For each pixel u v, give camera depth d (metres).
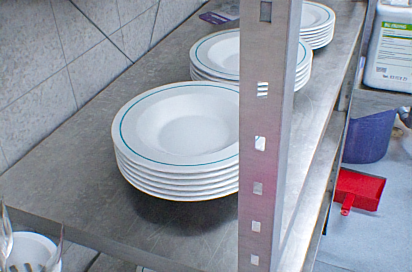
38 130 0.728
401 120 2.095
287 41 0.291
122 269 0.937
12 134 0.676
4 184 0.636
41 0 0.674
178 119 0.654
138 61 0.950
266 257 0.429
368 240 1.666
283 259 0.938
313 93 0.805
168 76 0.886
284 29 0.287
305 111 0.757
